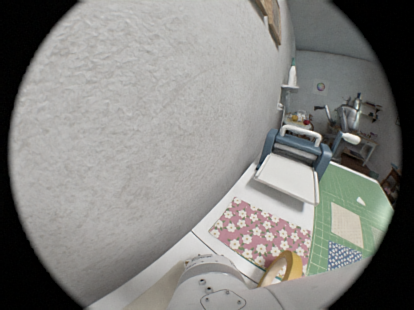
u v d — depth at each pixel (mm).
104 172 109
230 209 279
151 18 77
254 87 357
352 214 168
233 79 246
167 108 151
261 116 532
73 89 59
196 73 163
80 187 87
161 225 222
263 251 174
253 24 223
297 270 77
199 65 161
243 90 301
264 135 737
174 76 138
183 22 105
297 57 2017
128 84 100
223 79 218
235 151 398
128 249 163
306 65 1964
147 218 185
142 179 156
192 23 115
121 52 78
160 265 161
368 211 144
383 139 876
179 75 143
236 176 515
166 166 185
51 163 57
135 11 61
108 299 75
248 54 259
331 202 232
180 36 115
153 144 154
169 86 139
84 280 80
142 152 144
